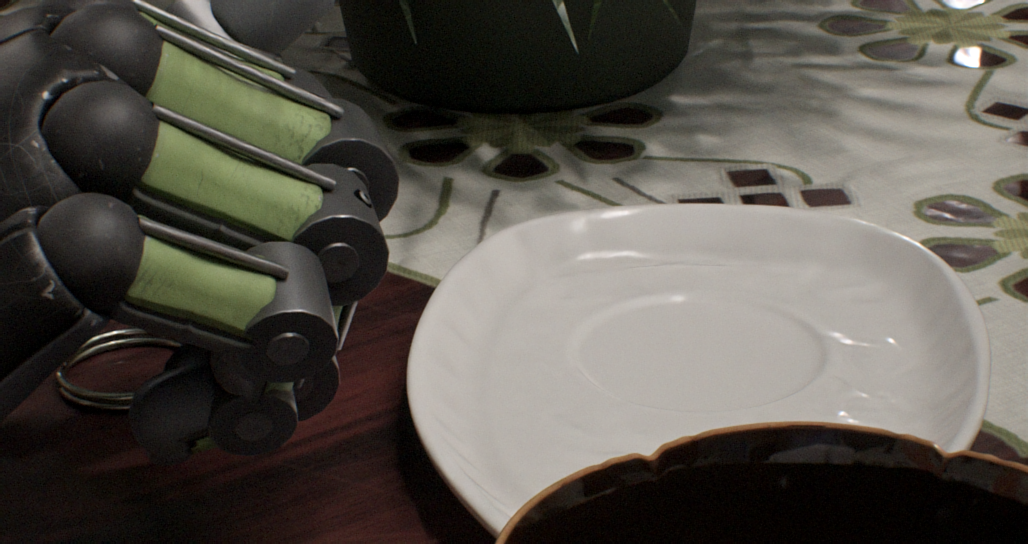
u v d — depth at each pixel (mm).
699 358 423
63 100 313
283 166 326
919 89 565
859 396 405
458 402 405
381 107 562
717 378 415
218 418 322
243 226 322
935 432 388
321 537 375
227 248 308
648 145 534
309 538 375
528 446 391
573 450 389
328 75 585
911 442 290
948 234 481
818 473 295
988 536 286
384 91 573
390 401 419
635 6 547
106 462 401
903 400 403
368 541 374
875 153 526
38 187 308
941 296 430
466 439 393
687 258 463
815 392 407
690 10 572
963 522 288
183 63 334
